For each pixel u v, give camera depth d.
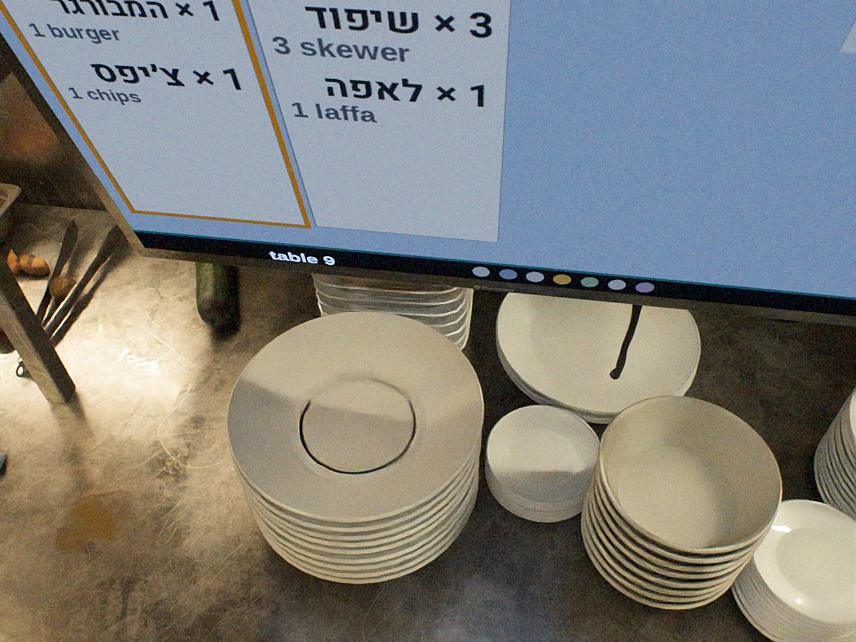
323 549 0.756
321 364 0.858
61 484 0.940
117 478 0.945
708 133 0.464
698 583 0.723
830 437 0.892
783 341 1.080
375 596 0.844
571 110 0.463
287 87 0.479
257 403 0.810
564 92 0.451
